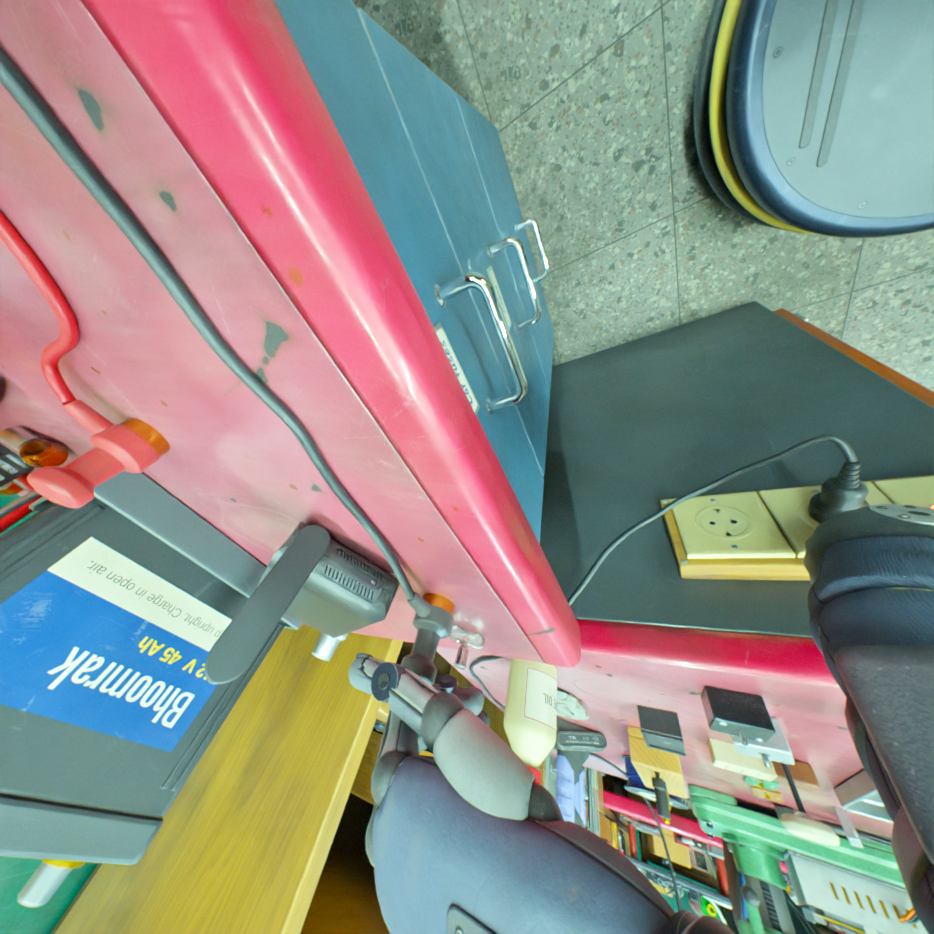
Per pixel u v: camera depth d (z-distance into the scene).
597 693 0.414
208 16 0.068
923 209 0.402
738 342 0.618
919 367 0.698
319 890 0.441
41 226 0.113
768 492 0.342
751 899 0.464
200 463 0.200
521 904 0.085
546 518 0.502
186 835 0.383
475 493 0.145
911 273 0.610
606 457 0.544
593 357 0.856
